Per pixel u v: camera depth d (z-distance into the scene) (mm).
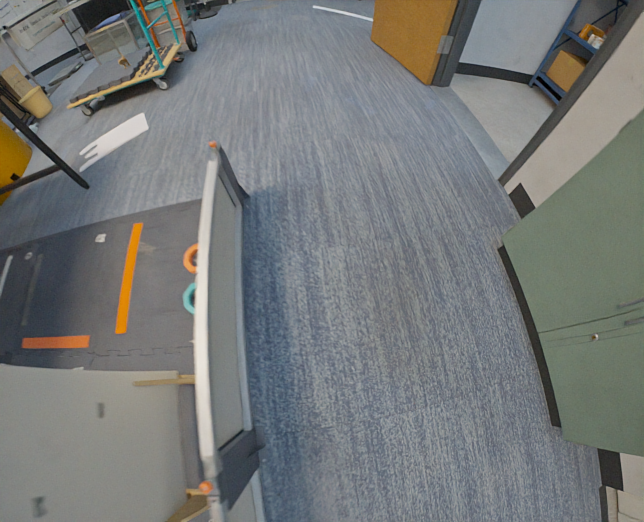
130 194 1040
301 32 1841
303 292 832
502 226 935
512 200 987
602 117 486
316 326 784
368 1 2460
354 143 1132
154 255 886
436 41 1122
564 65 1195
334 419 665
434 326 774
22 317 764
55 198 1071
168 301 809
